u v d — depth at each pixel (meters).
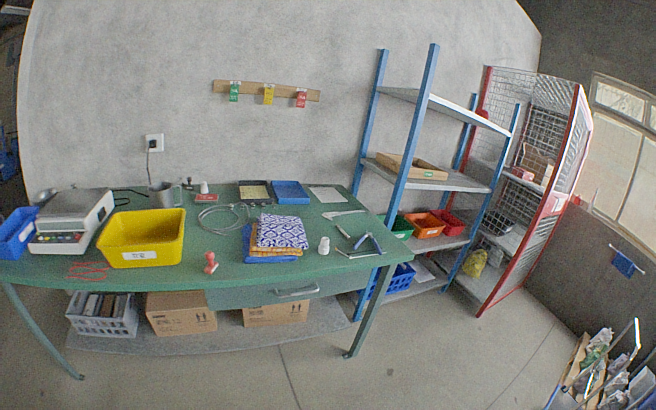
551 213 1.415
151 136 0.808
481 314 1.618
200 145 0.972
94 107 0.611
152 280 0.485
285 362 1.118
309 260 0.727
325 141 1.244
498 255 2.131
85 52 0.449
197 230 0.726
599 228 1.326
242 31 0.796
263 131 1.079
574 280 1.546
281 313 1.121
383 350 1.304
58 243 0.366
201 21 0.689
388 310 1.622
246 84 0.918
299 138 1.175
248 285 0.662
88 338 0.619
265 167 1.173
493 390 1.036
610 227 1.215
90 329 0.630
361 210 1.121
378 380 1.110
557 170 1.071
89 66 0.500
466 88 1.454
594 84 1.188
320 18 0.896
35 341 0.394
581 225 1.513
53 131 0.504
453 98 1.451
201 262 0.602
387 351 1.300
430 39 1.159
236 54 0.841
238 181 1.089
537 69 1.709
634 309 0.840
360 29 0.995
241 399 0.859
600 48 0.925
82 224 0.454
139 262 0.493
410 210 1.799
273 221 0.828
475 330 1.518
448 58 1.273
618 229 1.166
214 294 0.624
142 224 0.601
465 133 1.620
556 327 1.538
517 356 1.274
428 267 1.958
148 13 0.541
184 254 0.608
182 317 0.877
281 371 1.062
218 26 0.736
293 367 1.101
